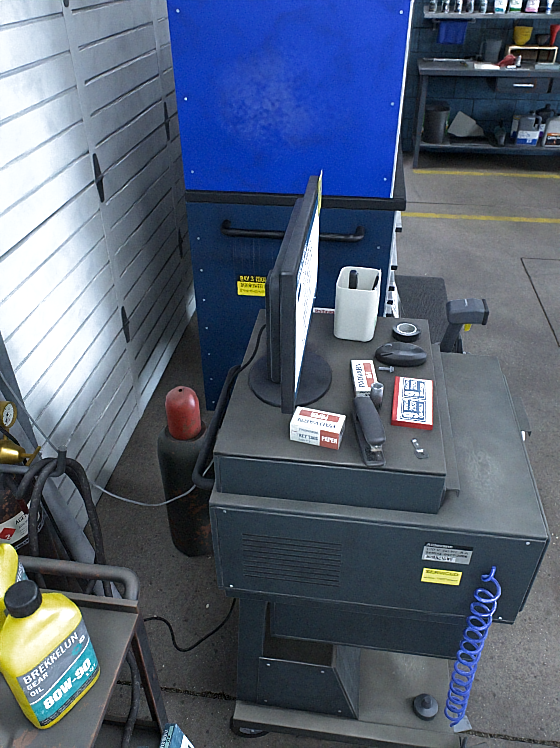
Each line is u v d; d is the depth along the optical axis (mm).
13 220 1631
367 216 1941
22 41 1609
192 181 1954
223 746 1644
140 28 2417
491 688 1768
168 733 1126
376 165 1843
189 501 1970
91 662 818
